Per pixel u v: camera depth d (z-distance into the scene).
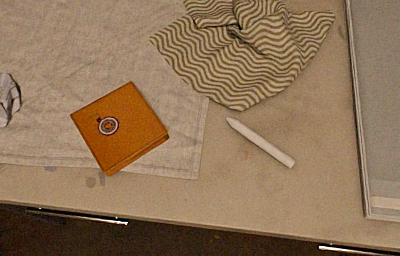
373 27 0.512
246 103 0.451
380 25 0.514
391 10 0.528
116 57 0.498
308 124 0.450
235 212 0.396
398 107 0.447
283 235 0.393
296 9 0.547
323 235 0.384
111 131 0.418
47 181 0.412
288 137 0.441
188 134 0.441
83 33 0.520
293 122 0.451
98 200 0.402
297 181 0.413
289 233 0.385
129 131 0.420
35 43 0.510
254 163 0.424
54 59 0.494
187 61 0.495
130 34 0.519
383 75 0.471
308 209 0.398
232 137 0.441
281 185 0.411
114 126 0.421
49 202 0.400
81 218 0.490
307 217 0.393
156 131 0.420
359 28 0.511
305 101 0.466
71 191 0.406
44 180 0.413
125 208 0.397
